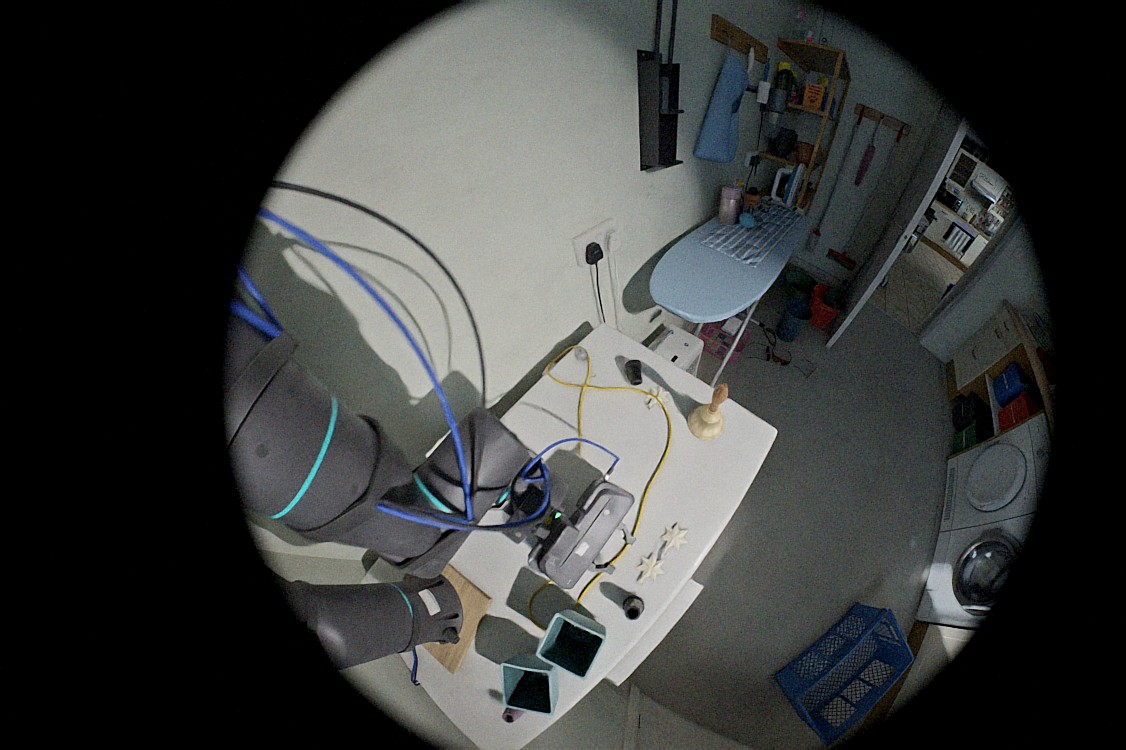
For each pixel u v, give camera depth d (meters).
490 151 0.311
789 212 1.080
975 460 0.865
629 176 0.595
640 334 1.207
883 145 0.999
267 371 0.055
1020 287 0.718
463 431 0.257
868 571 0.927
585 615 0.362
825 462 1.286
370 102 0.124
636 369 0.592
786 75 0.690
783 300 1.983
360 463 0.119
